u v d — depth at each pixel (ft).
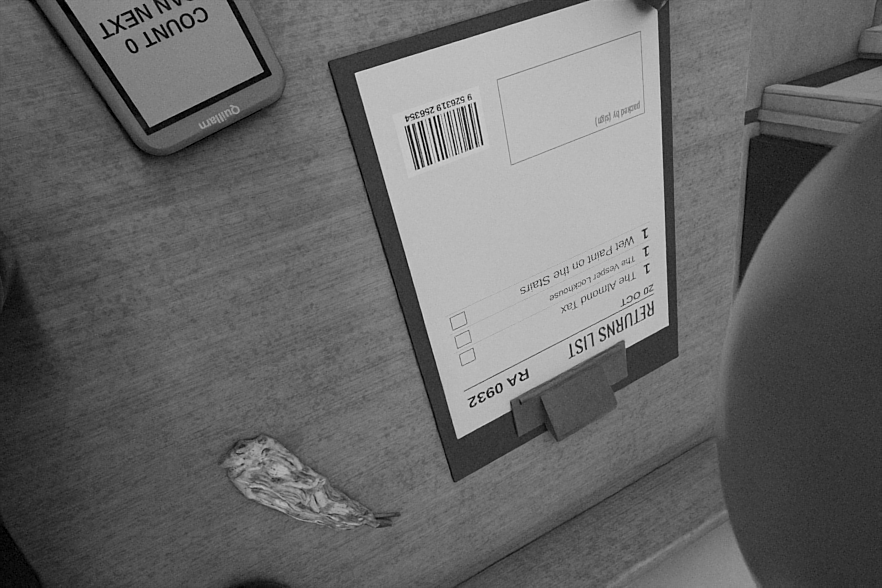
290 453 1.247
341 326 1.208
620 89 1.287
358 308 1.210
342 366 1.244
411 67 1.064
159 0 0.813
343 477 1.353
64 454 1.052
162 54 0.837
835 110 5.195
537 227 1.323
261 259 1.083
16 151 0.862
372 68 1.034
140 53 0.825
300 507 1.310
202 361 1.103
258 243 1.070
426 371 1.334
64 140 0.883
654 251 1.520
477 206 1.233
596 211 1.384
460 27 1.080
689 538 1.701
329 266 1.148
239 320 1.107
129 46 0.817
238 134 0.988
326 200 1.098
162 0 0.814
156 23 0.821
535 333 1.438
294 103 1.010
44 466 1.044
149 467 1.133
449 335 1.323
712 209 1.582
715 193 1.564
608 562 1.656
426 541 1.554
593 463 1.754
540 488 1.685
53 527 1.091
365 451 1.354
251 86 0.907
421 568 1.583
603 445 1.744
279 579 1.377
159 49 0.834
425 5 1.049
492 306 1.348
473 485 1.556
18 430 1.003
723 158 1.530
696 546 1.781
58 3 0.767
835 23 5.860
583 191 1.345
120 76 0.825
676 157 1.454
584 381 1.559
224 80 0.884
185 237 1.010
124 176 0.936
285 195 1.060
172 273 1.022
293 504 1.298
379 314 1.238
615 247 1.453
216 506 1.230
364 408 1.309
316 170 1.069
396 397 1.337
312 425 1.264
